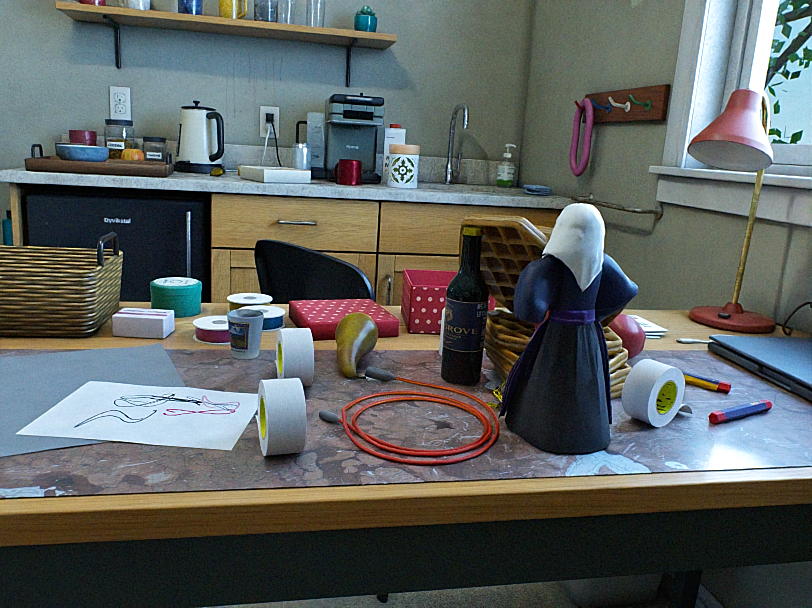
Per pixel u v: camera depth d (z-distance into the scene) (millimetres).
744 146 1155
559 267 666
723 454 707
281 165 2501
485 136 2711
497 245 862
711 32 1594
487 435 707
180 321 1073
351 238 2098
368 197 2059
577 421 680
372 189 2058
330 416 719
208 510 551
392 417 747
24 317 930
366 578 652
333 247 2093
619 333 986
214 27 2285
